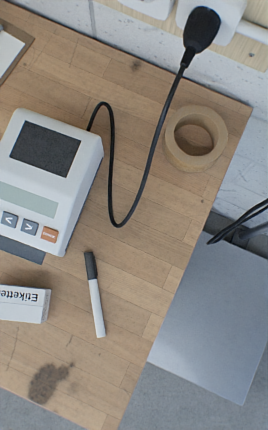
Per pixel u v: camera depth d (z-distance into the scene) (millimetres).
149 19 595
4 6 740
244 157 957
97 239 670
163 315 651
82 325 646
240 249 1445
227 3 471
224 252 1442
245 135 850
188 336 1392
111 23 682
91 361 637
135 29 668
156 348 1384
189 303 1411
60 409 624
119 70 723
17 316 597
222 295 1417
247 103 731
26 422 1406
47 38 731
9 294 603
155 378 1441
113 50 729
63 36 732
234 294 1419
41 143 586
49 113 706
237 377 1373
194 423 1418
